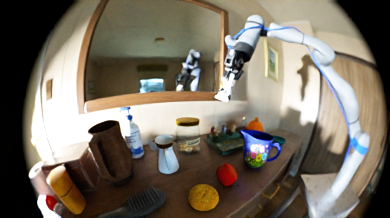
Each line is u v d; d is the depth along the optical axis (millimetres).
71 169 105
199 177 302
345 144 551
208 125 668
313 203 196
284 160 367
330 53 118
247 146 329
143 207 159
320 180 287
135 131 336
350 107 121
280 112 1314
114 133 199
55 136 146
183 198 223
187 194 237
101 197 150
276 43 872
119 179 205
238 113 788
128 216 129
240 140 561
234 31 543
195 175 310
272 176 288
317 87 762
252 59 712
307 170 1150
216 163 374
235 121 795
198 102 583
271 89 993
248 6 501
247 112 847
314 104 854
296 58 889
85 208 88
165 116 508
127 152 246
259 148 298
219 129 729
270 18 702
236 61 287
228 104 706
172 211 183
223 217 174
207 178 299
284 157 389
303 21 470
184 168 339
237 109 769
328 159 818
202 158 402
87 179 143
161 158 299
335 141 724
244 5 480
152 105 457
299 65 891
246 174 312
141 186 237
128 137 321
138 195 188
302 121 1047
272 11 608
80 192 106
